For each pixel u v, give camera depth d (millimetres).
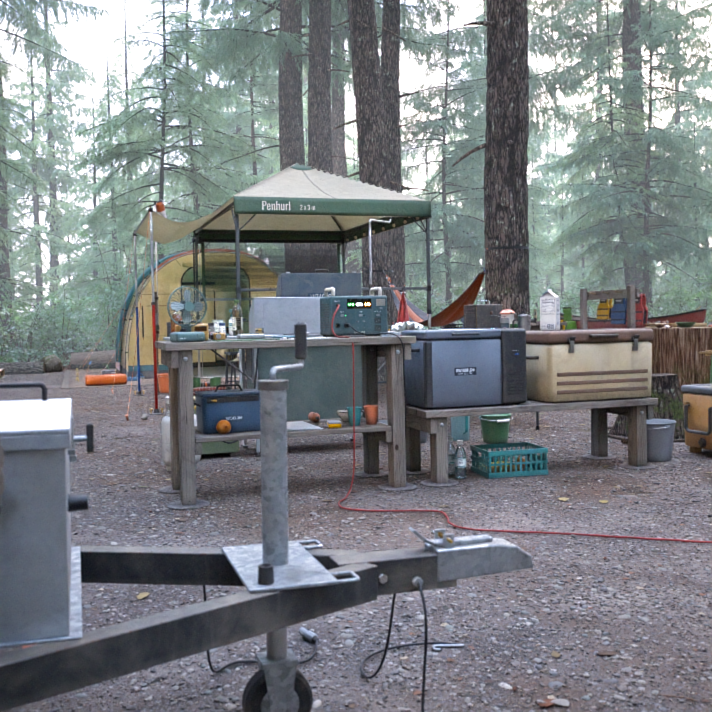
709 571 3008
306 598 1745
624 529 3633
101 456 5919
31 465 1434
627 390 5016
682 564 3116
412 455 5037
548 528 3681
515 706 2005
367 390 4957
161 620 1542
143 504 4333
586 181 24293
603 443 5428
